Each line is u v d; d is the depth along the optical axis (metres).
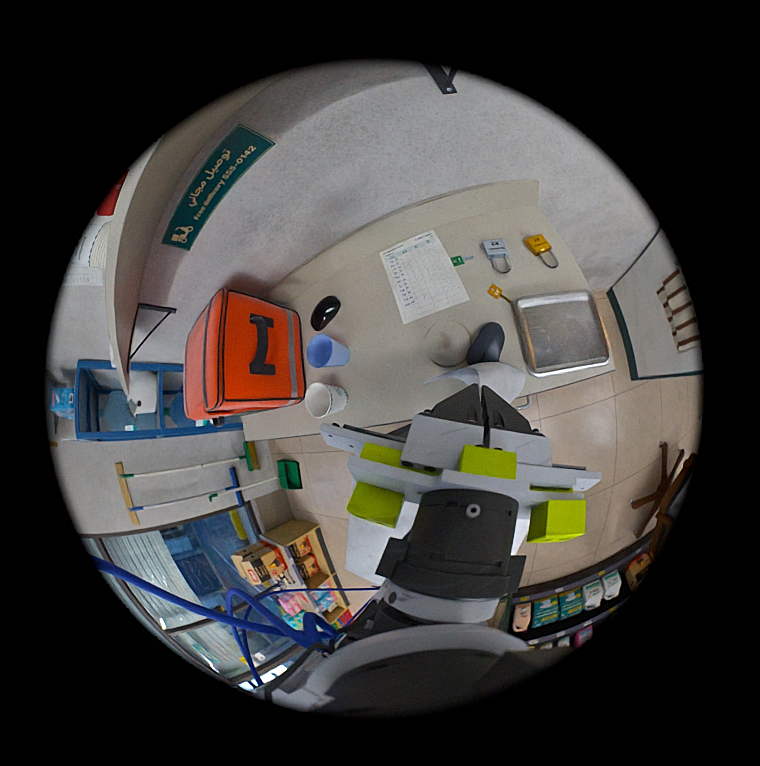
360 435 0.132
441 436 0.112
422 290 0.417
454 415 0.126
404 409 0.437
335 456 1.601
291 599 1.238
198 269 0.339
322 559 1.588
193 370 0.426
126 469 0.622
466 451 0.092
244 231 0.302
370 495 0.117
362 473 0.110
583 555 0.606
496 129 0.096
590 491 0.712
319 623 0.055
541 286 0.296
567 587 0.497
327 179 0.241
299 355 0.560
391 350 0.452
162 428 0.641
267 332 0.426
